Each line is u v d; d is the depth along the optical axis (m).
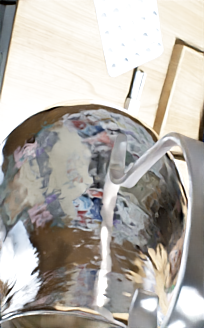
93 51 0.618
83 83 0.626
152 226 0.181
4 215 0.183
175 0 0.669
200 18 0.708
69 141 0.186
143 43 0.658
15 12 0.546
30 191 0.179
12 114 0.581
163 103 0.702
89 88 0.634
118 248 0.151
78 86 0.623
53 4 0.565
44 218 0.167
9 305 0.120
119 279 0.129
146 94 0.695
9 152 0.196
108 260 0.140
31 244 0.161
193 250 0.074
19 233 0.172
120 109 0.215
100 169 0.179
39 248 0.154
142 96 0.692
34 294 0.117
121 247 0.152
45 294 0.114
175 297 0.074
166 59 0.695
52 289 0.117
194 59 0.723
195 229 0.075
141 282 0.136
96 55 0.623
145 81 0.686
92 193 0.173
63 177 0.177
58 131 0.190
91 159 0.181
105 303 0.108
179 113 0.742
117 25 0.624
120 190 0.178
